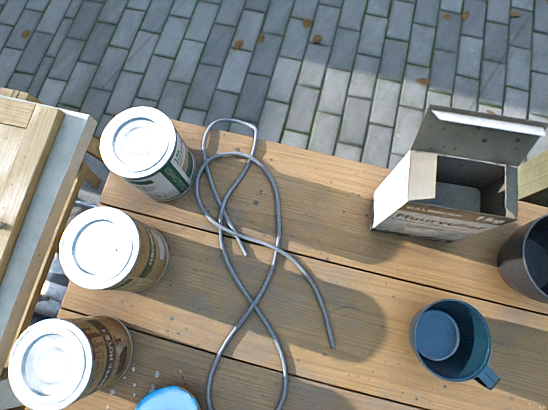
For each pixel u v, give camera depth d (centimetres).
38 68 160.4
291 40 161.6
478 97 153.9
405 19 164.0
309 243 54.2
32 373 39.6
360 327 51.1
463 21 163.6
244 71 158.0
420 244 53.9
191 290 52.7
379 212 49.9
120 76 158.3
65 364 39.8
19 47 163.1
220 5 167.5
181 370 49.9
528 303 51.5
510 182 37.6
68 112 67.6
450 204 46.1
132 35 163.8
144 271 46.2
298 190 56.3
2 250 59.1
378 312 51.6
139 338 51.0
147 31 164.6
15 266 60.4
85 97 156.2
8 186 61.9
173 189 52.7
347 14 164.9
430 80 155.8
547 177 81.8
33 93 156.8
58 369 39.7
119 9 167.7
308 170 57.1
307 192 56.2
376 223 50.9
